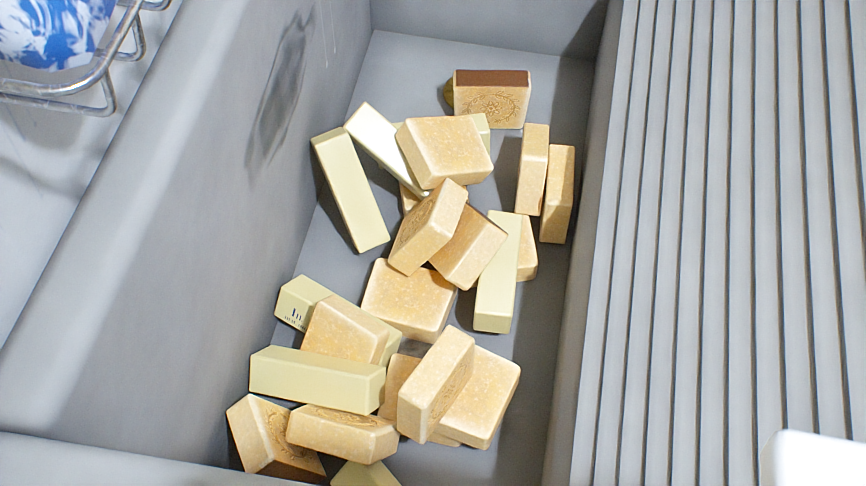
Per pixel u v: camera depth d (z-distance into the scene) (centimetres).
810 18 77.2
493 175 96.8
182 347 62.6
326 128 93.0
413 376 70.7
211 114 60.9
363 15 101.9
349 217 87.2
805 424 58.0
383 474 75.0
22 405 46.5
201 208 61.8
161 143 56.2
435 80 104.3
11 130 47.7
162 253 56.5
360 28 101.4
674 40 84.4
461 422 75.6
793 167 69.6
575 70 105.7
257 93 69.6
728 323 64.6
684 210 72.3
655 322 67.7
